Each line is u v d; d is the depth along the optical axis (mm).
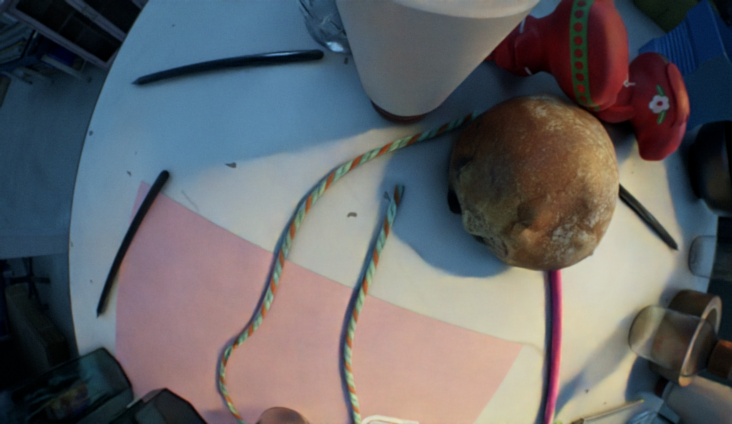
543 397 142
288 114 155
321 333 146
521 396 142
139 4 810
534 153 97
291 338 146
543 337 146
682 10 114
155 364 143
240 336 142
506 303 147
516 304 147
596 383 141
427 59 66
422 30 52
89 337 144
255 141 154
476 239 139
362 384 144
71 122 948
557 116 99
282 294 148
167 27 162
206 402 142
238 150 154
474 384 143
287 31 159
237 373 144
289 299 148
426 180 152
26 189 925
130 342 144
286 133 154
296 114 155
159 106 157
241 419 139
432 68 71
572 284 148
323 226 151
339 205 152
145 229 150
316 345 146
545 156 95
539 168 96
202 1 163
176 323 146
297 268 149
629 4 166
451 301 148
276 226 151
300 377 144
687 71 95
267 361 145
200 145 154
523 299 148
